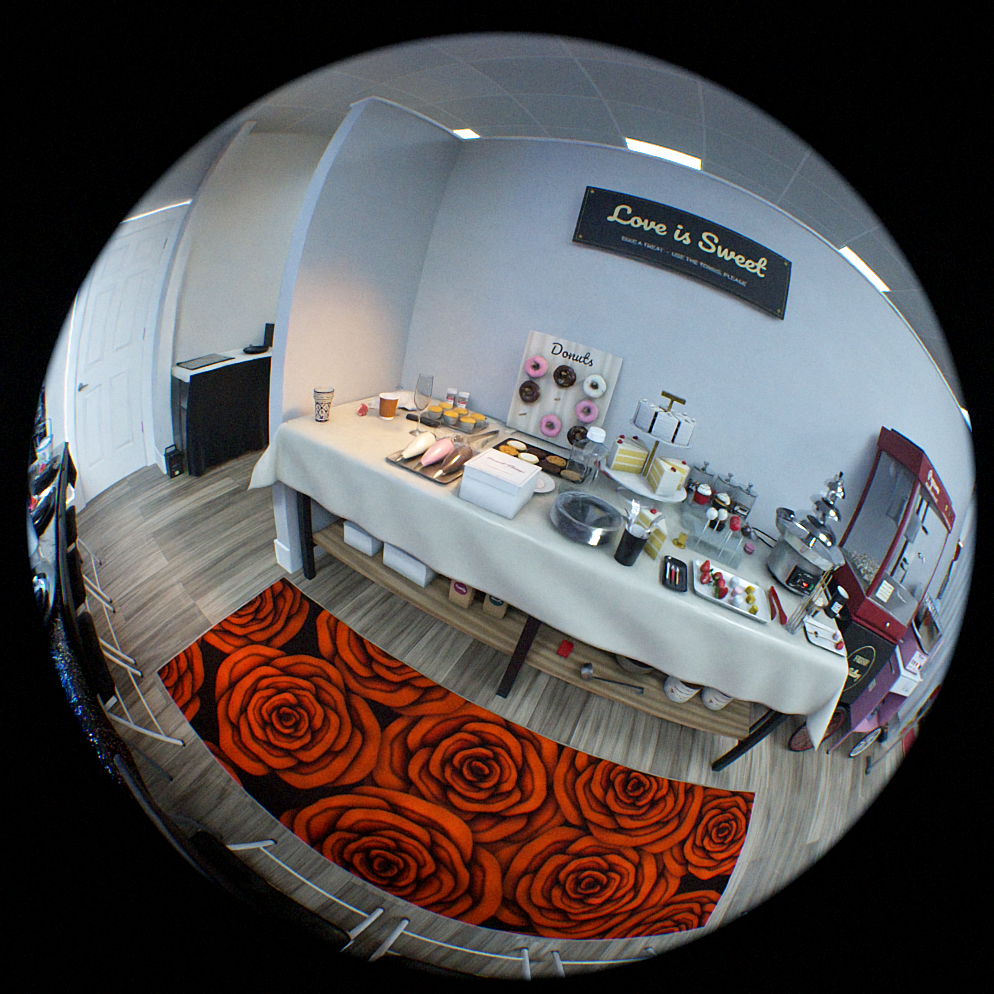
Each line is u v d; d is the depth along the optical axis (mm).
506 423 1585
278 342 1095
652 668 1205
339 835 670
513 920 472
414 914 444
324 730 1000
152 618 1009
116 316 902
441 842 755
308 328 1138
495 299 1471
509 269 1390
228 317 2098
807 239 734
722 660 830
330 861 556
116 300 795
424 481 1046
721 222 933
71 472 714
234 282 1952
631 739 1227
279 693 1053
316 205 822
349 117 587
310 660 1227
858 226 494
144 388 1571
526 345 1417
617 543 994
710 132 773
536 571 961
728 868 532
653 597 856
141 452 1761
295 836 589
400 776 941
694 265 1064
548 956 252
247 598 1365
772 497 1293
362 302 1318
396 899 495
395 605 1613
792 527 1085
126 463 1619
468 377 1669
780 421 1171
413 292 1568
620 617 910
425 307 1609
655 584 869
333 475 1147
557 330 1428
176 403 1973
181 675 889
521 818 885
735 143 734
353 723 1065
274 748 859
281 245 2151
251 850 425
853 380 914
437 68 583
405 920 393
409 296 1559
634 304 1259
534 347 1408
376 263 1260
